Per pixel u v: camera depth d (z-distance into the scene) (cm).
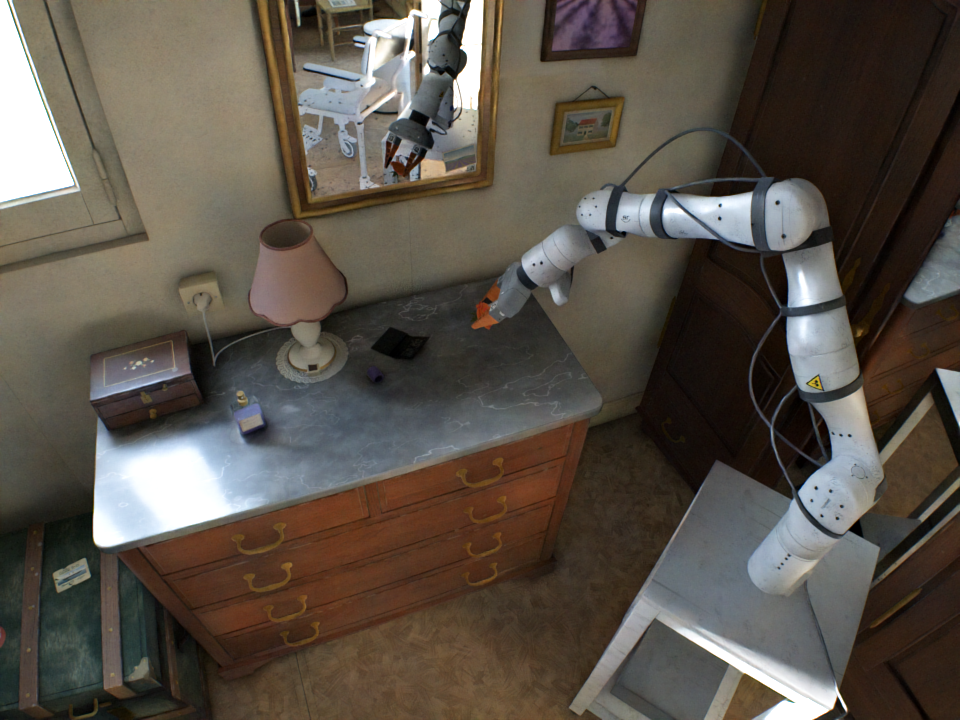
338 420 124.9
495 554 167.0
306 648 163.9
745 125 141.3
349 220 134.5
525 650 173.6
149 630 127.8
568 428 134.4
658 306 200.4
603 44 126.4
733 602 100.8
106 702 120.2
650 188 162.2
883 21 99.5
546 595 186.2
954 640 111.6
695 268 174.1
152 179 110.7
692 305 180.9
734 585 103.1
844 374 78.5
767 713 105.3
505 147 136.6
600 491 214.3
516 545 169.0
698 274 173.4
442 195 139.3
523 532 163.6
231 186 118.3
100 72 94.1
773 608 100.0
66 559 135.1
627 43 128.2
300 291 114.8
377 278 148.7
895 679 128.6
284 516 117.2
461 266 156.3
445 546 151.9
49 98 95.2
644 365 222.0
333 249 138.1
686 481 207.2
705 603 100.7
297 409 126.4
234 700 158.1
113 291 123.0
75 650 120.0
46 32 88.1
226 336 142.9
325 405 127.5
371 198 130.5
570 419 128.6
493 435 124.0
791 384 147.7
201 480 112.7
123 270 120.8
